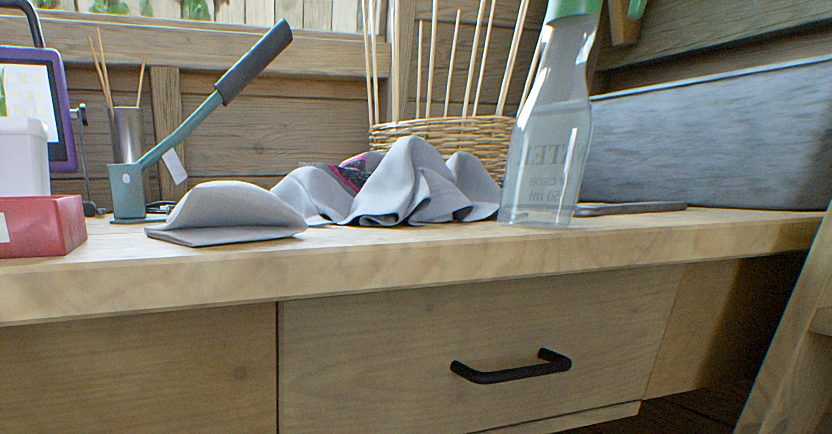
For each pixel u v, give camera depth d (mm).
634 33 801
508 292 381
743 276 468
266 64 494
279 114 823
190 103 775
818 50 636
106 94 678
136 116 666
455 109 918
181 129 492
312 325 337
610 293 417
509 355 407
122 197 489
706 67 755
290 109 825
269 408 354
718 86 535
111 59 685
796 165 485
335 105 846
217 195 303
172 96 726
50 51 546
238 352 329
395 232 370
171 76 716
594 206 485
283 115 825
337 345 350
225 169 828
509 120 625
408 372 380
